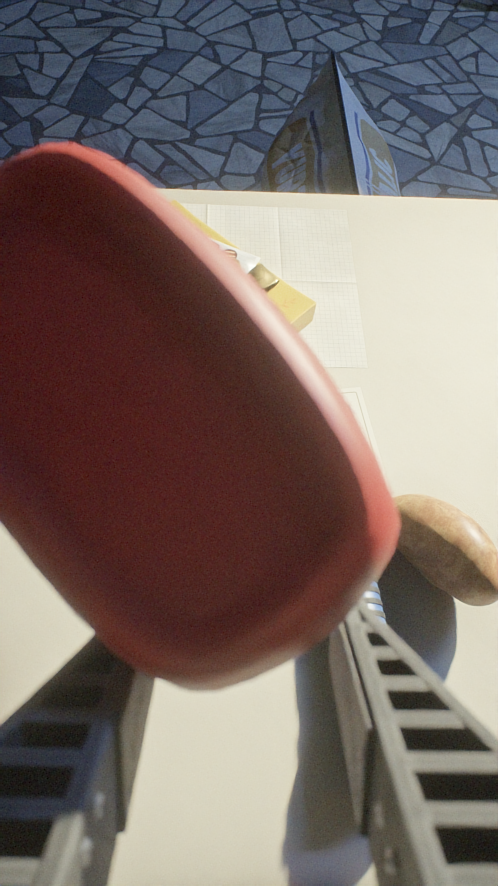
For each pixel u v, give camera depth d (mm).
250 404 88
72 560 89
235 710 468
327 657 490
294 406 87
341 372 621
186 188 1858
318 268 685
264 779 447
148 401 90
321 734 464
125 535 89
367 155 1074
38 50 2142
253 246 694
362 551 85
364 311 660
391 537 92
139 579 88
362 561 86
